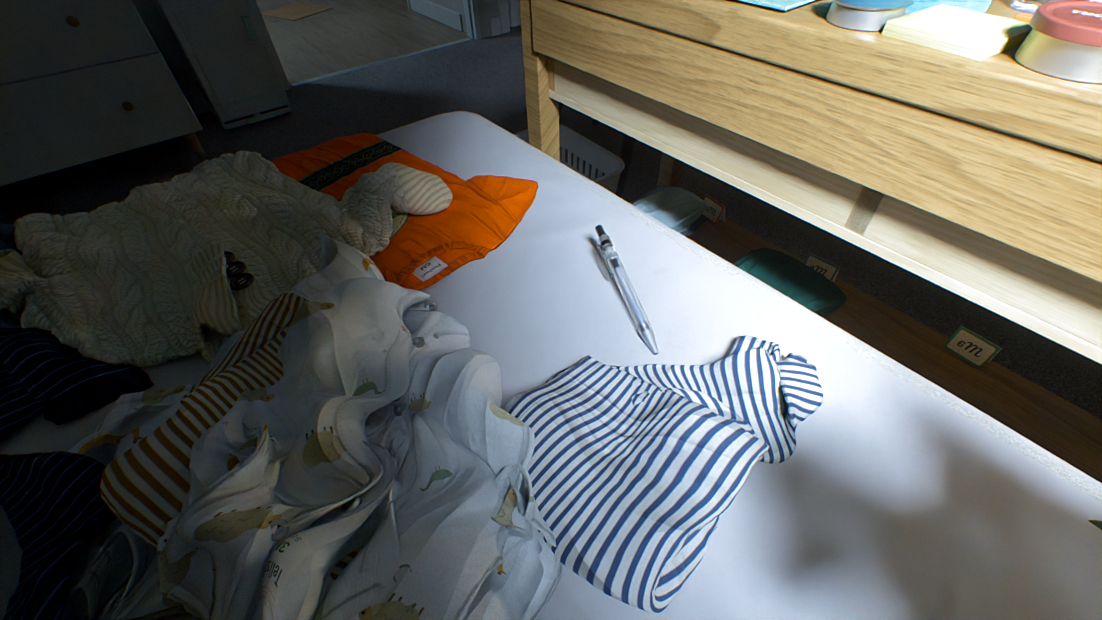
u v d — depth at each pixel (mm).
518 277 445
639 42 564
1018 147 347
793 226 1457
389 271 406
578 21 623
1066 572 264
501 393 324
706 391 333
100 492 282
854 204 482
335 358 294
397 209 496
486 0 2666
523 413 292
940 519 285
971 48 352
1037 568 266
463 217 501
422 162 587
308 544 217
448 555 228
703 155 599
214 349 377
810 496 297
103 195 1698
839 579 265
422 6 3088
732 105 508
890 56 378
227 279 443
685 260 455
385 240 471
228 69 1887
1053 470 307
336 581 225
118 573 263
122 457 264
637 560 235
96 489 282
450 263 456
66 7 1417
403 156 599
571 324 403
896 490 298
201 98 2128
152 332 387
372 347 313
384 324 325
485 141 631
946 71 356
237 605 203
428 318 357
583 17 613
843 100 423
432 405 290
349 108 2150
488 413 274
